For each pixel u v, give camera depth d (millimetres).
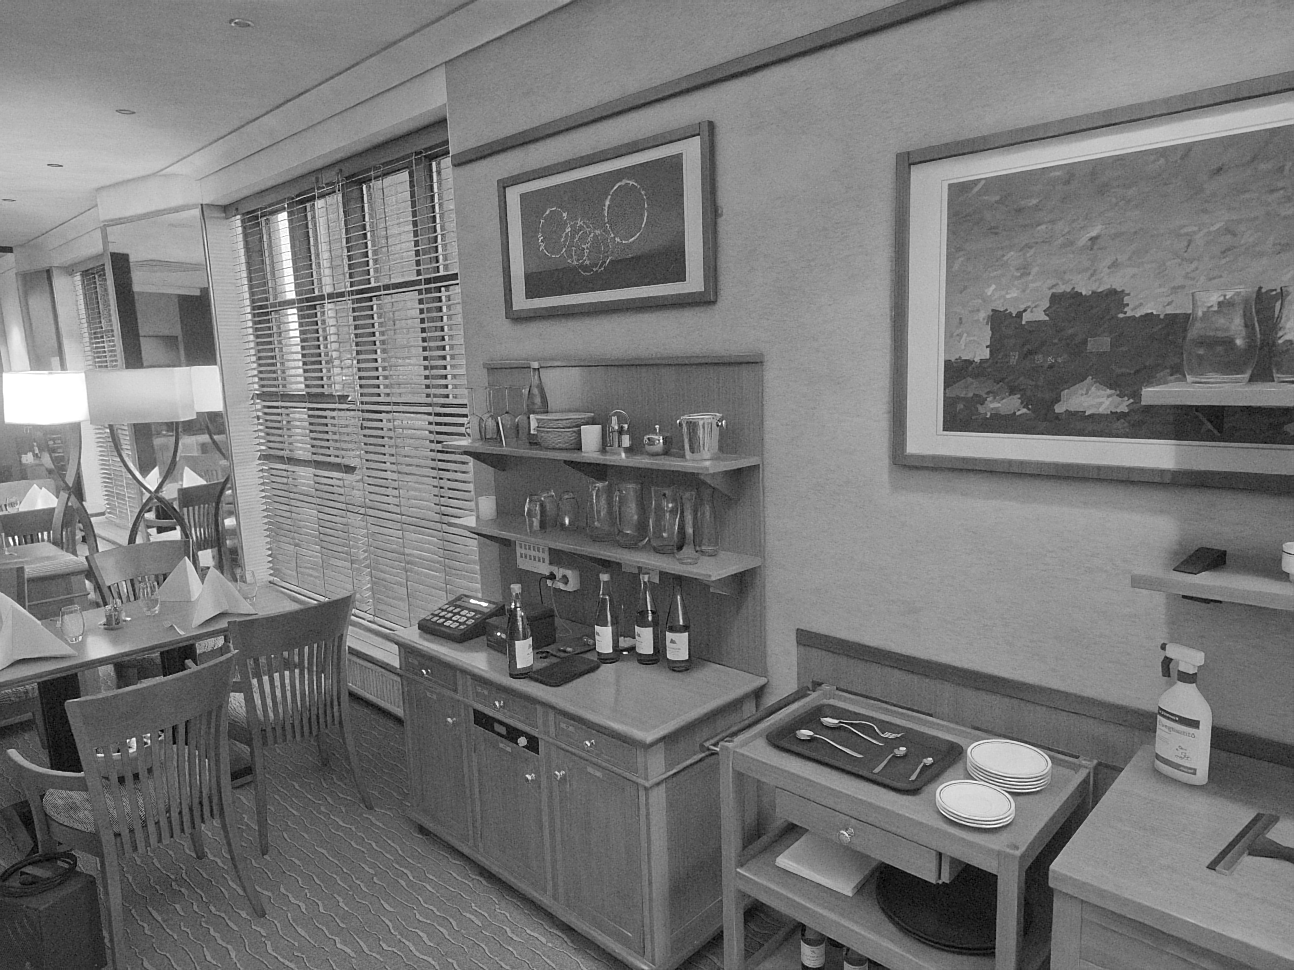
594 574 2993
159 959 2561
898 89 1997
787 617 2442
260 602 3693
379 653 4170
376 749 3892
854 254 2135
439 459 4067
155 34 3098
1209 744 1633
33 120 4095
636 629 2645
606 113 2637
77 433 5392
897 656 2201
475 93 3105
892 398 2117
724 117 2353
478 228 3206
